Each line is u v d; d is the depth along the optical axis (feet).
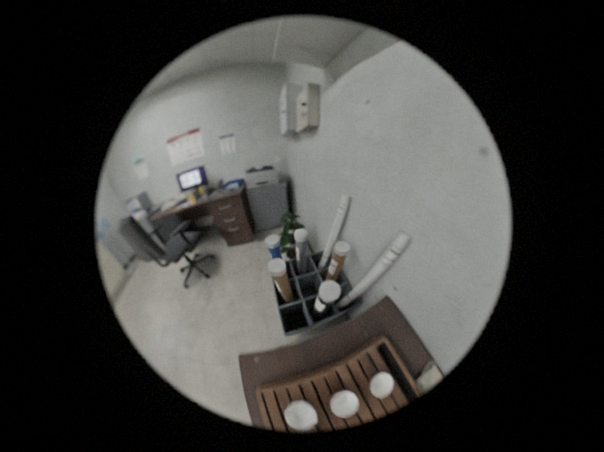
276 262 1.270
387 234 1.084
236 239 4.288
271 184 4.247
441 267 0.498
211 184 4.427
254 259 3.982
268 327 2.090
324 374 0.389
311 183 2.976
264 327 2.078
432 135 0.381
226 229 3.874
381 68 0.359
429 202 0.582
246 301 2.623
